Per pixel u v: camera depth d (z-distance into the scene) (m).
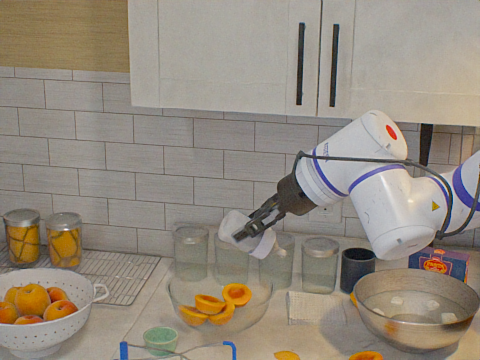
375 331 1.710
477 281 2.016
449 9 1.530
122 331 1.818
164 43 1.658
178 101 1.685
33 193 2.199
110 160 2.123
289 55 1.609
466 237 2.005
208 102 1.673
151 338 1.759
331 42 1.584
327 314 1.882
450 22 1.537
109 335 1.802
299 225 2.080
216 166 2.071
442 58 1.562
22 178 2.190
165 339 1.769
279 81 1.638
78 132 2.114
